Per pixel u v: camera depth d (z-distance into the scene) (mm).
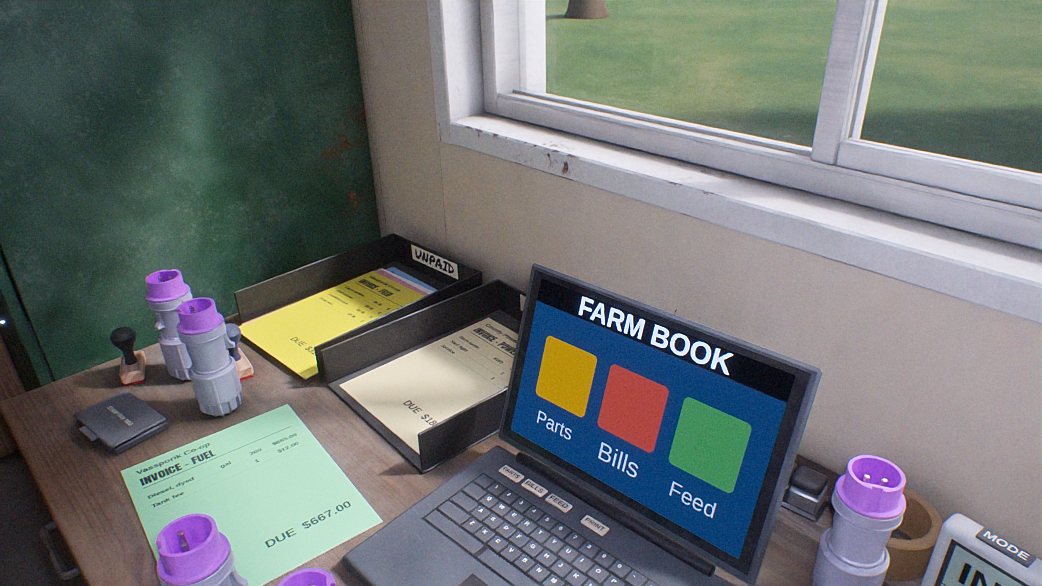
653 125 996
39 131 993
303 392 1021
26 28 945
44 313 1074
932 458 761
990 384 691
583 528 760
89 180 1057
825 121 800
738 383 672
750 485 671
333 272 1293
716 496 695
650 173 914
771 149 886
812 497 775
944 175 729
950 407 727
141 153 1095
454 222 1260
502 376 1035
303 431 941
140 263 1148
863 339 772
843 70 767
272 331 1155
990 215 703
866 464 637
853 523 617
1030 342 652
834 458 851
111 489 855
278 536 782
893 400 771
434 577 708
